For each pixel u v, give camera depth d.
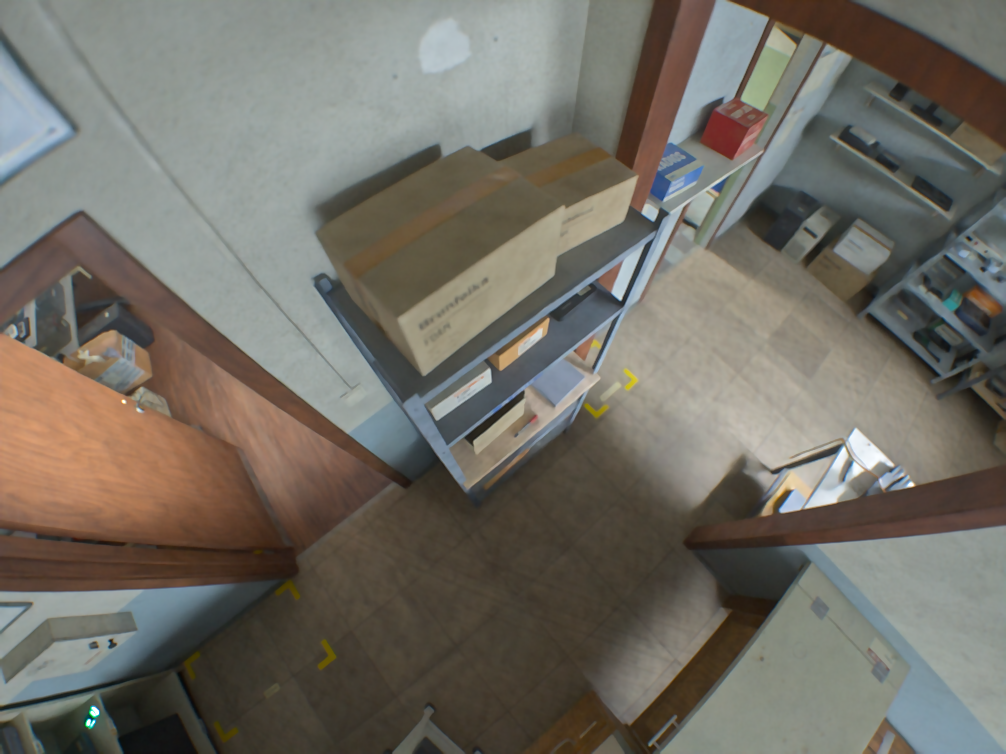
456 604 2.036
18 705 0.944
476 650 1.932
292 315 0.822
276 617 1.982
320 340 0.943
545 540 2.184
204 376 2.667
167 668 1.764
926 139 2.032
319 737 1.717
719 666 1.562
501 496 2.297
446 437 1.028
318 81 0.510
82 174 0.378
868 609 1.112
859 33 0.402
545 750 1.500
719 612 1.983
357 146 0.638
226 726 1.709
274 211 0.621
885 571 0.962
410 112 0.654
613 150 0.919
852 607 1.164
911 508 0.815
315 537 2.186
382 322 0.673
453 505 2.275
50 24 0.249
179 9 0.332
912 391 2.563
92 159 0.376
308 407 1.083
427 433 0.842
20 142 0.296
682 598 2.025
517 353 1.104
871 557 0.985
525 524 2.225
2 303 0.382
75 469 1.005
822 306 2.912
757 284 3.002
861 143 2.245
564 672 1.879
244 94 0.455
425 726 1.596
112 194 0.421
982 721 0.852
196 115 0.432
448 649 1.933
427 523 2.229
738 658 1.132
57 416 1.047
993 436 2.376
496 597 2.052
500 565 2.127
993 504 0.595
